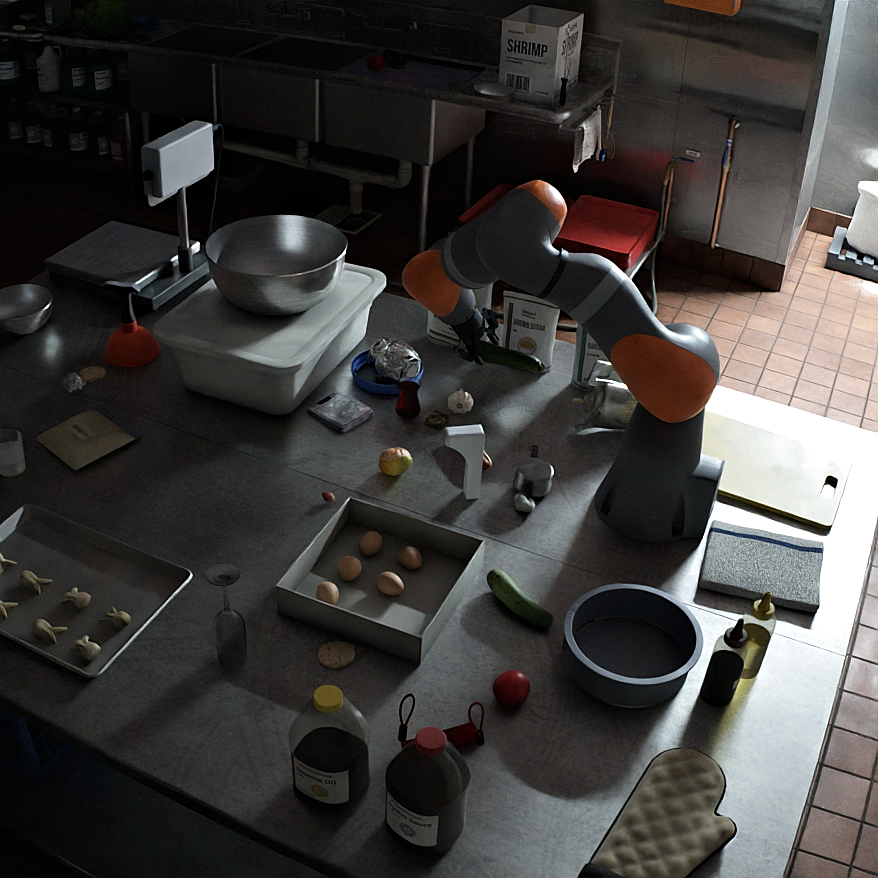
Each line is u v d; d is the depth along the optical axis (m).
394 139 4.906
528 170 5.489
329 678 1.915
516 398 2.674
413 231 5.552
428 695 1.892
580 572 2.168
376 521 2.230
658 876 1.547
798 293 5.200
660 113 4.999
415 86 4.689
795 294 5.189
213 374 2.551
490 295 2.747
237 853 2.315
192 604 2.051
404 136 4.874
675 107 4.948
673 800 1.667
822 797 2.759
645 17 4.771
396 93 4.771
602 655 1.981
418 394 2.672
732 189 5.035
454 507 2.323
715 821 1.635
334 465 2.427
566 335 4.741
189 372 2.583
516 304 2.706
